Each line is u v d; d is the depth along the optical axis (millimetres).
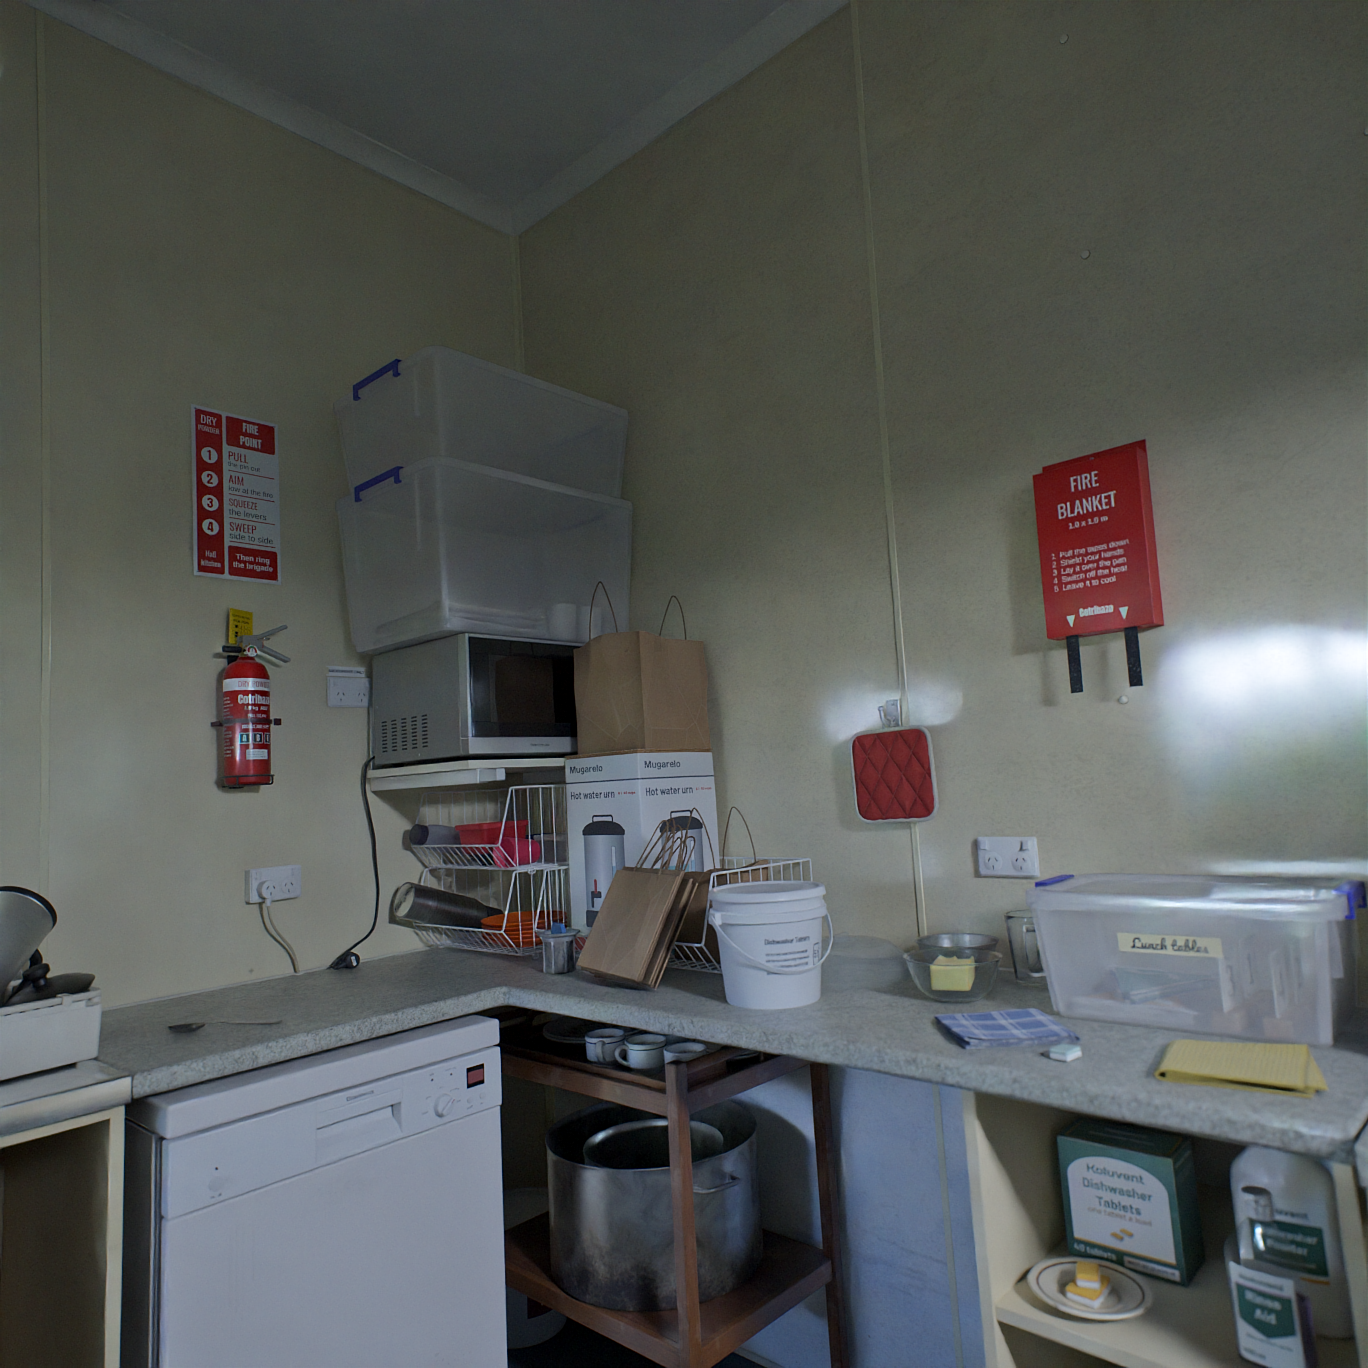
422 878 2465
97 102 2137
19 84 2033
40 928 1792
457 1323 1774
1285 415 1549
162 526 2131
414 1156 1745
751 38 2283
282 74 2336
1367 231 1487
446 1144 1793
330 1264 1619
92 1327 1455
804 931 1628
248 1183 1534
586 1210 1896
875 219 2078
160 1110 1483
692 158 2454
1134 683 1644
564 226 2794
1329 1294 1166
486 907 2527
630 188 2608
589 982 1923
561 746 2296
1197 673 1621
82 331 2061
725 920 1638
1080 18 1796
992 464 1878
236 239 2324
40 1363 1609
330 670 2371
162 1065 1492
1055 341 1803
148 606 2093
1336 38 1526
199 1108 1496
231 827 2168
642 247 2569
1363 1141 957
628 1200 1865
